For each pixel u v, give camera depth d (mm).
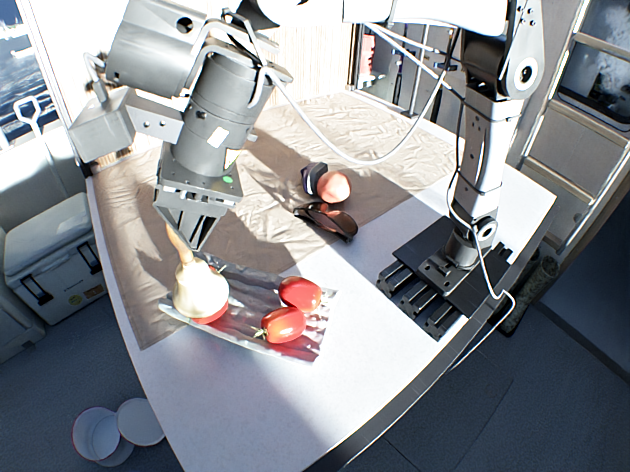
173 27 160
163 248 611
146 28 154
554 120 1023
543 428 1006
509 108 288
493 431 1032
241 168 825
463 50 284
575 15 672
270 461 347
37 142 1226
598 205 1008
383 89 1690
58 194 1496
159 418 373
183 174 230
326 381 437
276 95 1135
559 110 881
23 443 844
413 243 582
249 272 551
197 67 189
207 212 269
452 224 626
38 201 1413
